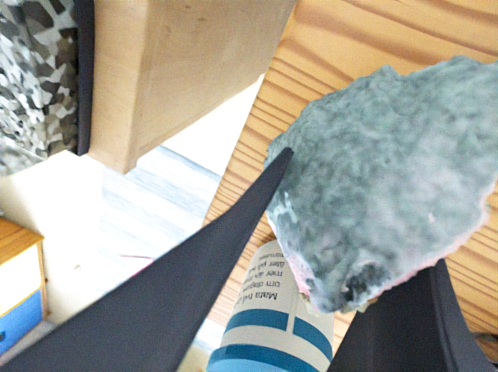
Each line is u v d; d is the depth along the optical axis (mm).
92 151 304
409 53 115
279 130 148
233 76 544
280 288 149
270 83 137
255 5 451
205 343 1931
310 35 121
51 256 1897
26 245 1702
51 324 2543
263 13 518
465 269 162
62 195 1498
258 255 184
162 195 1279
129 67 239
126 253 1610
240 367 123
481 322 179
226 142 1044
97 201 1440
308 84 132
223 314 259
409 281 66
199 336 1899
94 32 230
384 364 62
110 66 243
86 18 214
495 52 109
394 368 59
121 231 1511
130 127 274
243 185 174
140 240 1506
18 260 1685
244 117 971
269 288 150
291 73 132
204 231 50
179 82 333
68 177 1404
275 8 582
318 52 124
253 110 147
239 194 179
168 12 241
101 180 1346
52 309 2381
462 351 51
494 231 145
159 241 1466
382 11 110
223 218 53
